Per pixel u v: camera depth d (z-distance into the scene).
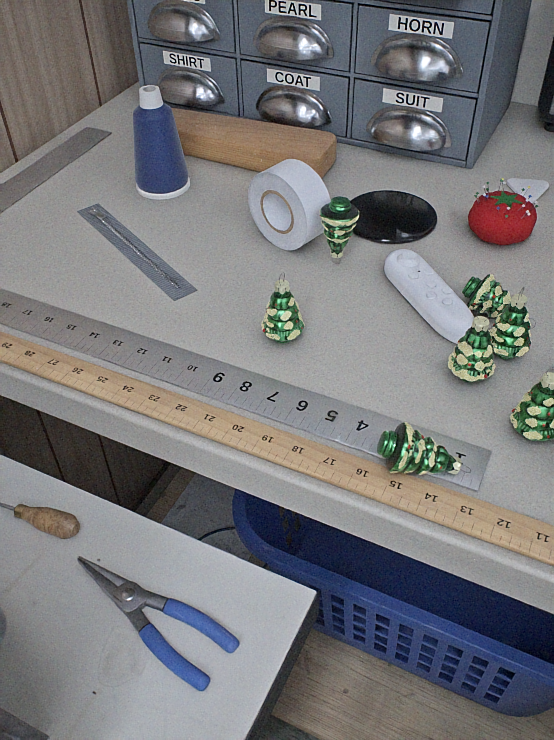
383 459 0.529
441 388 0.580
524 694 0.959
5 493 0.688
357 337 0.627
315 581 0.941
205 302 0.667
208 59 0.895
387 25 0.771
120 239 0.744
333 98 0.853
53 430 1.144
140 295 0.677
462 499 0.496
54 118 0.940
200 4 0.853
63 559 0.635
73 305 0.669
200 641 0.578
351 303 0.661
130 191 0.816
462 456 0.527
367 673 1.114
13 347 0.621
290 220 0.725
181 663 0.554
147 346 0.622
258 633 0.581
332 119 0.872
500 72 0.812
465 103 0.787
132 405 0.568
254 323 0.644
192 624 0.579
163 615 0.594
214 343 0.626
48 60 0.900
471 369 0.563
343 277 0.690
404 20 0.759
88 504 0.677
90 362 0.612
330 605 1.039
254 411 0.564
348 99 0.853
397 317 0.645
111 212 0.785
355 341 0.623
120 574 0.623
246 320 0.647
